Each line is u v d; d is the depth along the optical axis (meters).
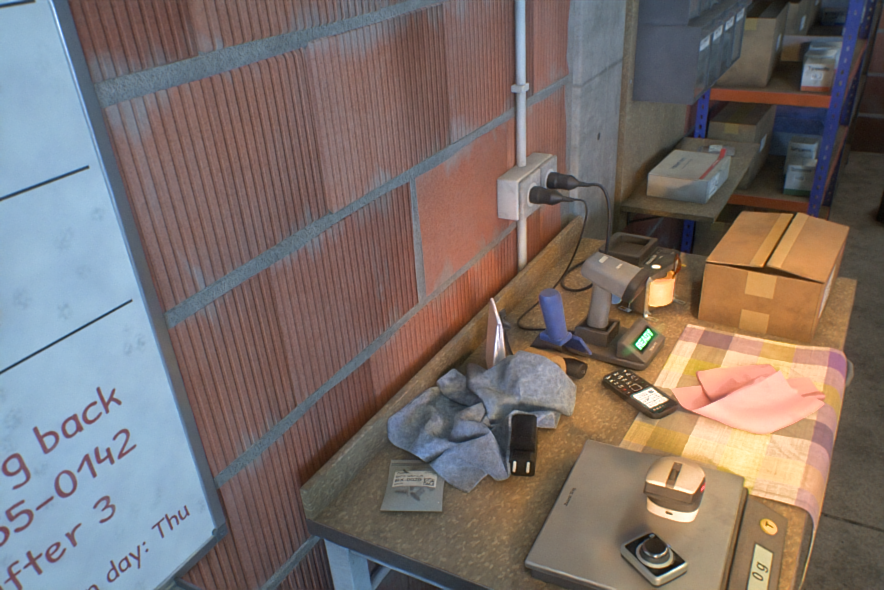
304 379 1.053
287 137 0.913
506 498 1.082
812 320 1.363
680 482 0.919
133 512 0.806
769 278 1.366
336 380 1.122
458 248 1.376
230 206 0.855
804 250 1.412
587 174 1.851
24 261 0.639
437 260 1.316
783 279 1.354
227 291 0.883
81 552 0.757
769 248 1.424
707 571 0.900
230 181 0.847
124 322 0.743
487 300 1.546
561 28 1.571
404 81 1.106
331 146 0.990
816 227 1.497
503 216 1.481
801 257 1.388
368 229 1.111
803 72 2.559
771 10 2.672
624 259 1.616
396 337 1.250
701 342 1.407
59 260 0.667
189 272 0.823
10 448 0.665
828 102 2.524
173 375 0.809
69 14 0.623
